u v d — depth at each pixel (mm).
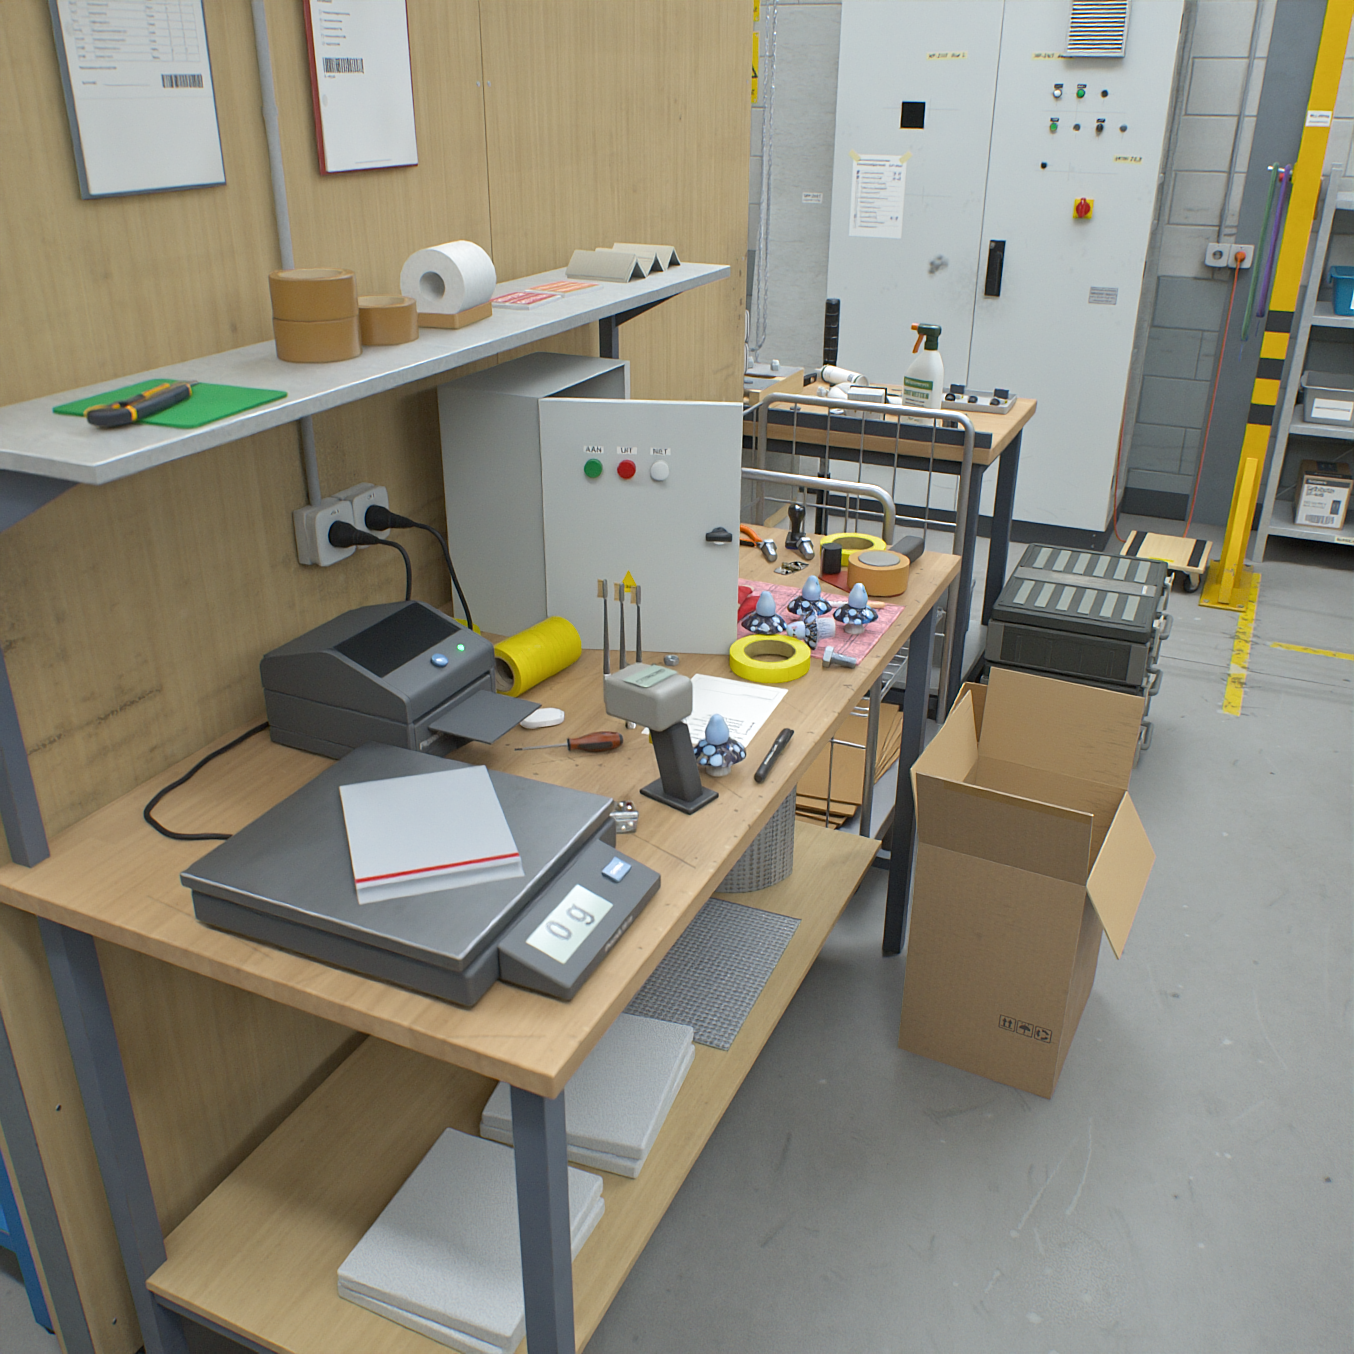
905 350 5126
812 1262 2071
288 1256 1779
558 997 1283
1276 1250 2095
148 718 1680
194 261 1609
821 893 2576
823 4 5346
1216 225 5045
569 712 1854
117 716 1632
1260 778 3506
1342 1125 2346
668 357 2907
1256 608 4625
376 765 1562
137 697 1656
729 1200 2184
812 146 5501
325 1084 2082
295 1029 2095
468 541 2060
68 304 1454
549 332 1859
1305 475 4929
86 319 1480
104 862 1497
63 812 1581
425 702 1655
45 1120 1645
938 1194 2198
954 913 2347
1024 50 4538
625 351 2711
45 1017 1614
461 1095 2062
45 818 1558
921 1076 2457
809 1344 1937
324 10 1713
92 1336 1815
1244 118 4867
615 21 2427
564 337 2471
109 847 1525
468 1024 1246
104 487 1547
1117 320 4749
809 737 1788
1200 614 4571
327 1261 1772
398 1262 1702
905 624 2156
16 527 1446
